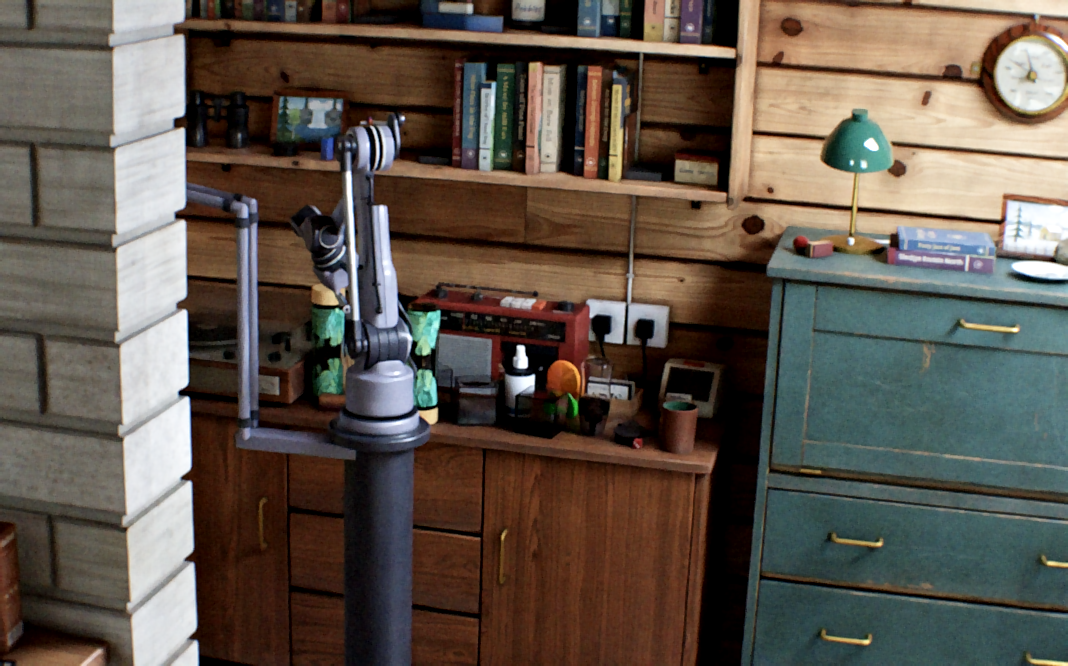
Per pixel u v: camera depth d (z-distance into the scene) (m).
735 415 3.447
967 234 3.035
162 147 1.247
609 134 3.193
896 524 3.001
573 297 3.471
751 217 3.333
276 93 3.445
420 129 3.461
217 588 3.367
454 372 3.360
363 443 2.575
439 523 3.199
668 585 3.113
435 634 3.265
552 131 3.247
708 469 3.021
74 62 1.161
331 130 3.436
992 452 2.922
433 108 3.459
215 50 3.530
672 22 3.097
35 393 1.239
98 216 1.188
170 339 1.297
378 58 3.443
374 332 2.573
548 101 3.233
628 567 3.124
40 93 1.174
